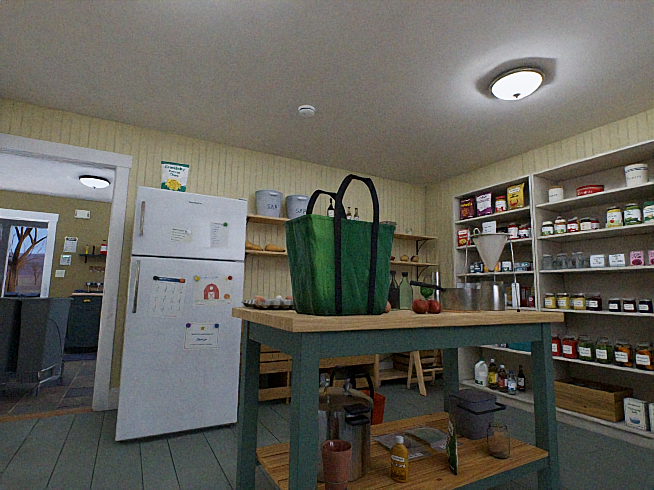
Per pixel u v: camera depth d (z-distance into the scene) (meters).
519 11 1.861
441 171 4.305
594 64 2.274
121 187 3.130
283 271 3.799
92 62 2.348
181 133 3.390
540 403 1.784
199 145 3.508
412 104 2.795
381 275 1.357
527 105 2.778
